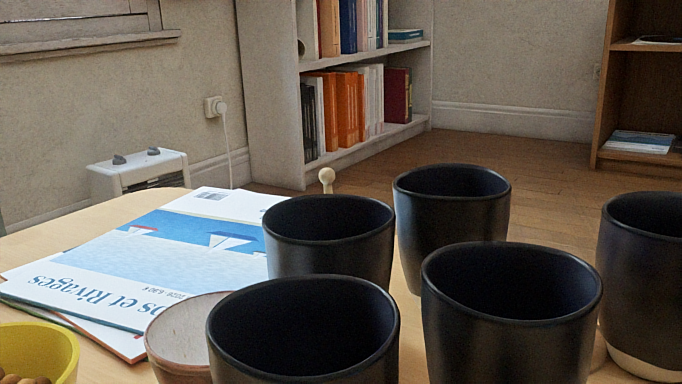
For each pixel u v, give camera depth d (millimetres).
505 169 2074
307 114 1920
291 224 385
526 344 235
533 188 1867
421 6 2514
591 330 246
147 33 1570
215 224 582
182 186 1522
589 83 2311
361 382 210
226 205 634
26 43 1310
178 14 1687
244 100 1976
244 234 554
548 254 296
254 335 274
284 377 204
